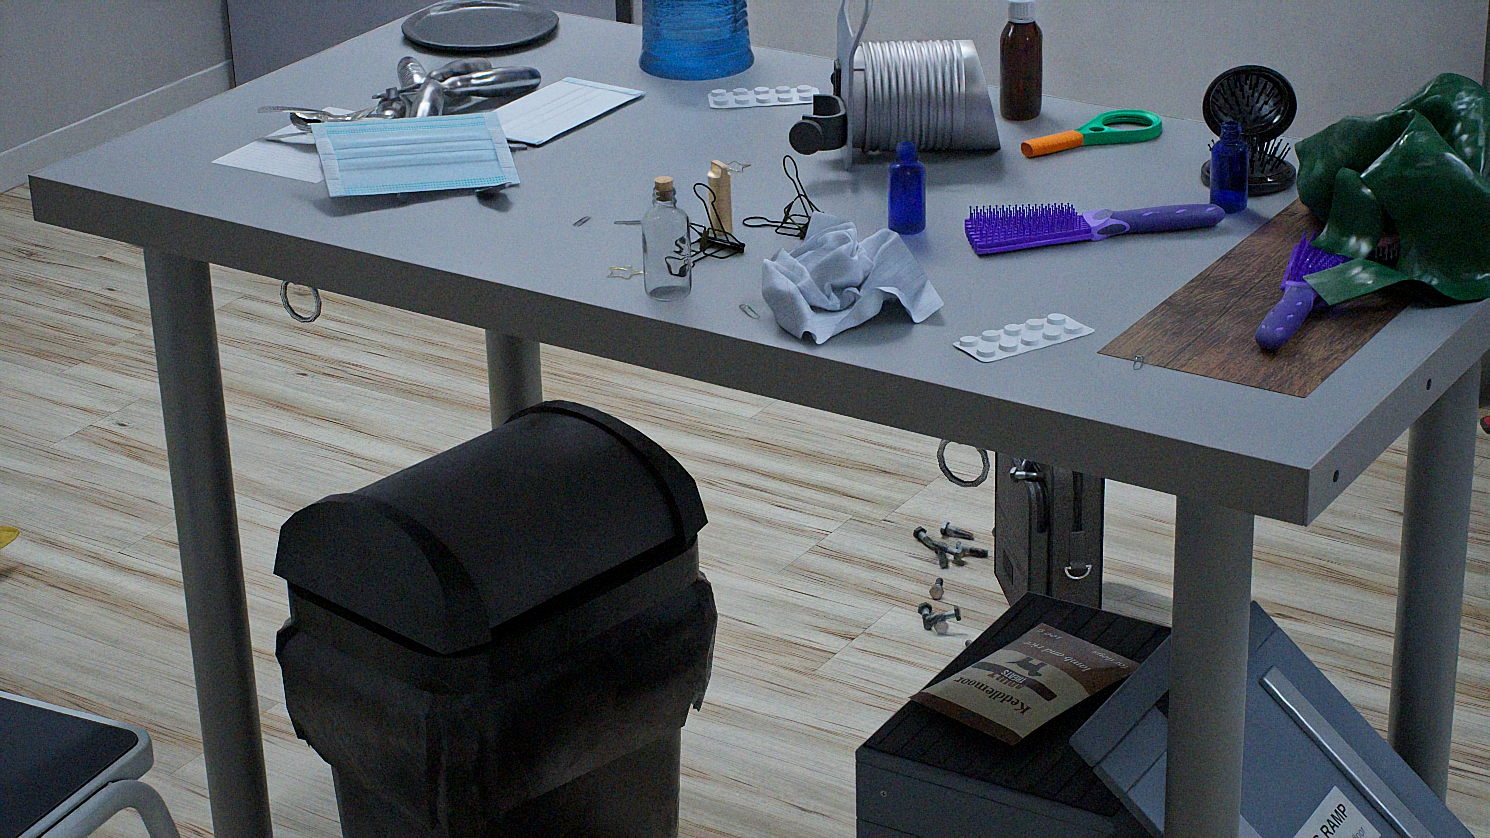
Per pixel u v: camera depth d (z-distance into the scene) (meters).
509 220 2.634
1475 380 2.671
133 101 5.441
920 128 2.712
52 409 4.369
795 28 4.914
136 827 3.328
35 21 5.201
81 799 2.704
